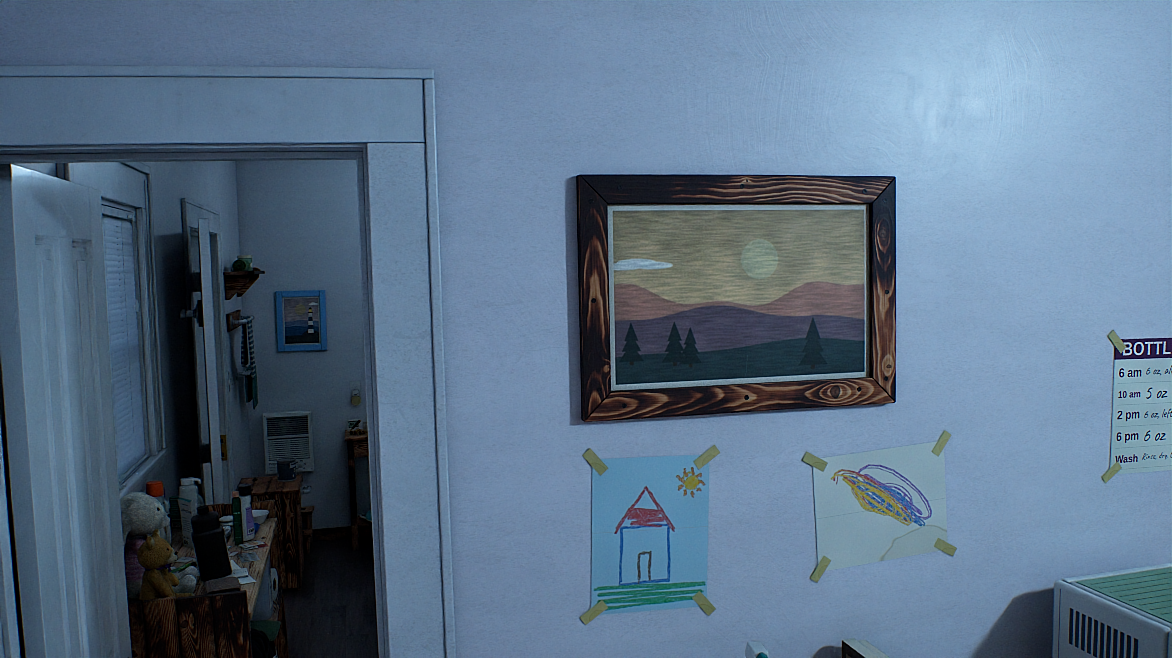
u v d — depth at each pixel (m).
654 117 1.662
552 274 1.637
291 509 5.453
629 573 1.703
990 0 1.805
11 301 1.560
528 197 1.619
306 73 1.502
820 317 1.751
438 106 1.574
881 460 1.808
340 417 6.482
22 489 1.583
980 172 1.822
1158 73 1.908
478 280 1.608
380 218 1.549
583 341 1.637
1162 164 1.924
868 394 1.772
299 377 6.402
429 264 1.572
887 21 1.756
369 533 6.563
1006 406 1.869
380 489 1.591
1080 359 1.904
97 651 1.924
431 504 1.598
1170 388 1.962
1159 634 1.591
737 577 1.754
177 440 3.772
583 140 1.635
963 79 1.801
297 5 1.511
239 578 2.714
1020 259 1.856
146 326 3.219
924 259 1.805
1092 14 1.862
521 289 1.626
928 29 1.777
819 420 1.774
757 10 1.695
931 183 1.798
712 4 1.674
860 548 1.810
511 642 1.661
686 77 1.671
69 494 1.824
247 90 1.488
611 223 1.647
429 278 1.574
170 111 1.463
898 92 1.770
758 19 1.696
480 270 1.607
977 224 1.828
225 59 1.491
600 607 1.693
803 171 1.735
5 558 1.522
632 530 1.699
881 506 1.815
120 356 2.944
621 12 1.636
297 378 6.399
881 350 1.773
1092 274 1.898
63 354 1.814
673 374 1.690
